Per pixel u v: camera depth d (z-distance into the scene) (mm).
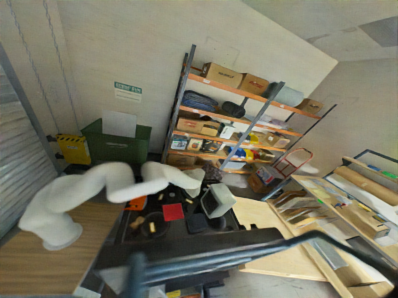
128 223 689
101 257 369
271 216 1926
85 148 1579
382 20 1162
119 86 1817
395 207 1418
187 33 1562
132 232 657
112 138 1737
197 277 724
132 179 447
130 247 409
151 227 699
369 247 1109
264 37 1720
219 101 2229
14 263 479
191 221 749
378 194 1392
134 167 2217
